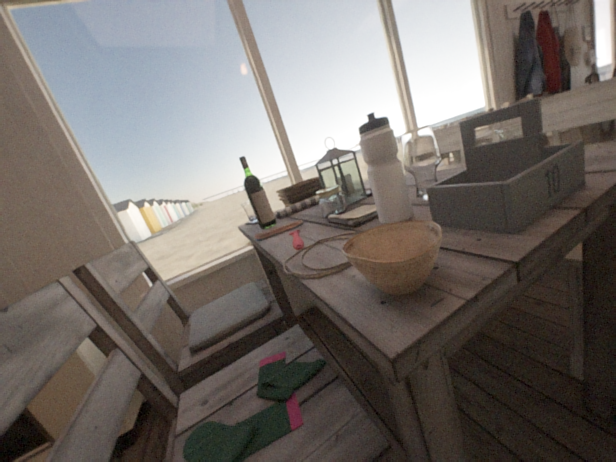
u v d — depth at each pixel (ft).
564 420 2.197
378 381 3.220
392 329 0.765
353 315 0.896
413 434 1.011
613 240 1.626
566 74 7.874
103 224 3.832
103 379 1.486
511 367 2.807
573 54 7.929
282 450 1.426
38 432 3.443
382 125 1.473
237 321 2.847
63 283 1.625
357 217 1.926
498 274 0.839
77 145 3.673
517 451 2.113
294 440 1.458
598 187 1.183
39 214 3.478
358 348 3.876
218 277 4.577
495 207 1.065
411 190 2.451
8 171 3.295
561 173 1.147
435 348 0.727
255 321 2.898
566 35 7.747
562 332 2.985
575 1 7.843
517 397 2.505
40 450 3.000
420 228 1.004
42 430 2.986
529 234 1.001
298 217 3.103
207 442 1.618
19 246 3.432
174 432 1.873
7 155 3.272
